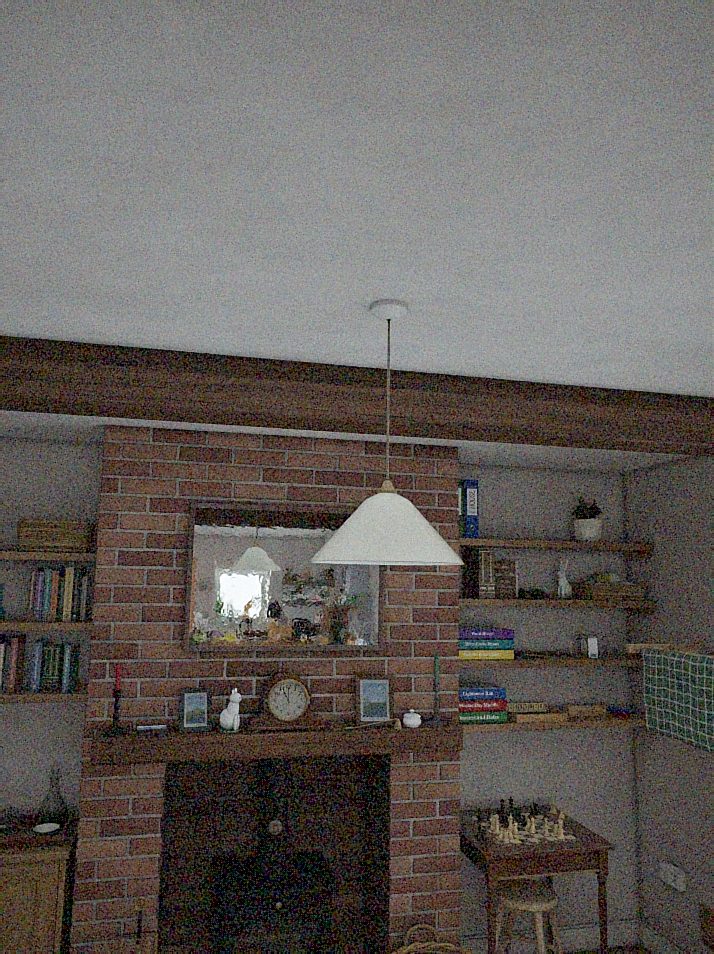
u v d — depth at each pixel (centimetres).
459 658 336.1
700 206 115.4
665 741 351.4
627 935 359.5
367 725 286.7
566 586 364.9
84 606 309.8
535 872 298.7
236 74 86.9
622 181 108.6
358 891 331.5
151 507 292.6
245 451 304.5
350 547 140.3
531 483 383.2
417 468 321.7
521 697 365.3
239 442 304.5
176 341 186.9
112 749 261.8
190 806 319.1
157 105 92.9
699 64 83.8
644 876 362.1
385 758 308.6
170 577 290.3
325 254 134.9
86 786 272.6
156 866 274.9
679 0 74.7
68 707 315.8
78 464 330.8
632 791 372.4
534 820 319.9
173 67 85.9
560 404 219.8
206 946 312.9
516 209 117.3
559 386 220.6
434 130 97.1
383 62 84.4
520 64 84.4
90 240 131.0
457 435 220.2
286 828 305.4
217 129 97.7
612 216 119.0
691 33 79.1
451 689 311.2
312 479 310.0
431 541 142.7
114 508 289.1
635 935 360.5
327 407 202.3
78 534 306.5
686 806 334.7
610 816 367.7
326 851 330.1
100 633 281.2
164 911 311.1
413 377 209.7
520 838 311.4
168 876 313.3
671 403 229.2
